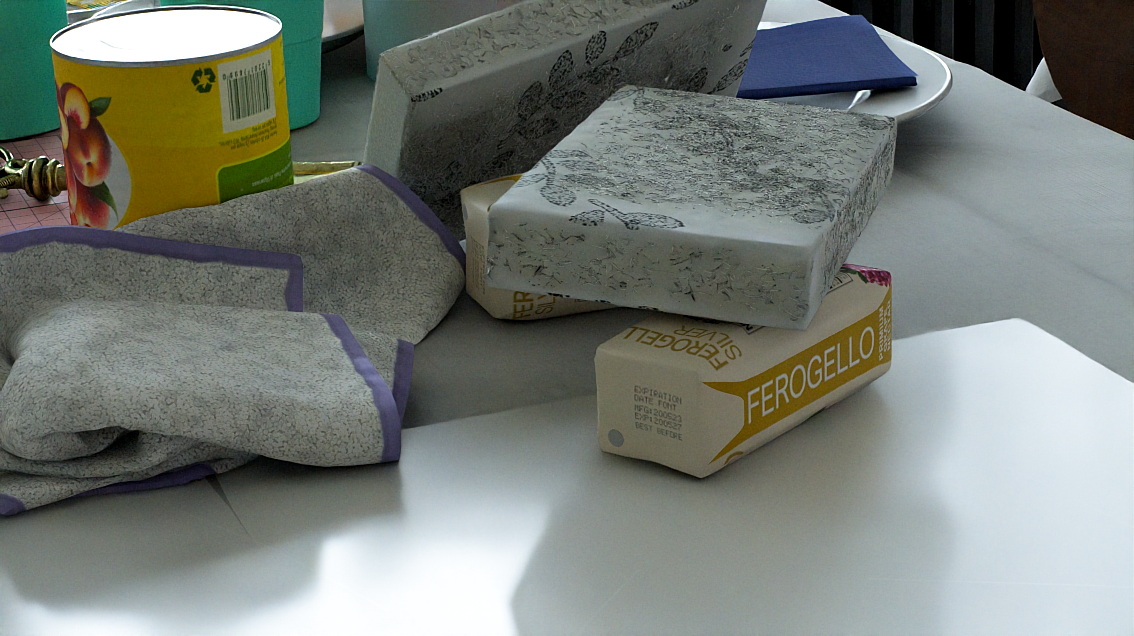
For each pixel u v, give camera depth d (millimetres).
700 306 749
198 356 765
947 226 963
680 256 745
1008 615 662
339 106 1156
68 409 734
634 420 751
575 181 781
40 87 1114
